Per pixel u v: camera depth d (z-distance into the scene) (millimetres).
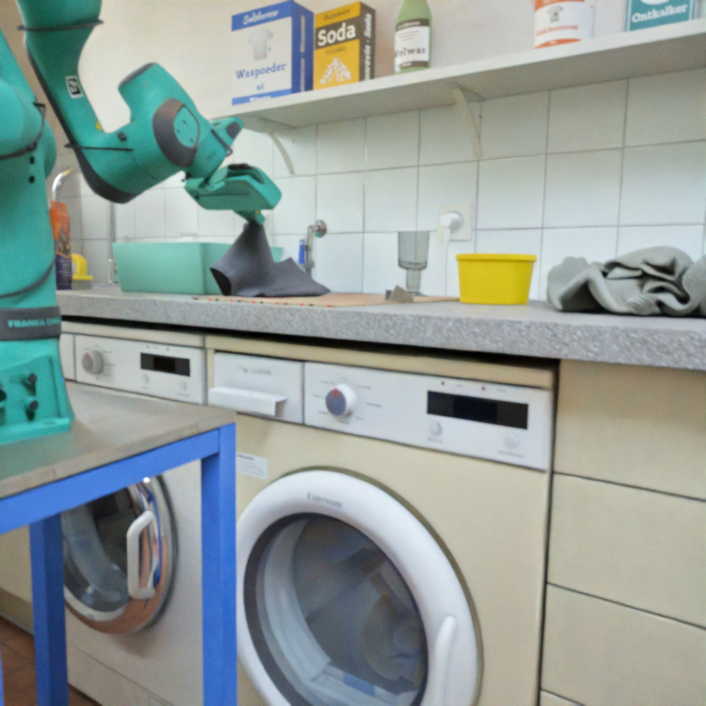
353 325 882
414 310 915
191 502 1158
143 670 1292
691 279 817
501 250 1392
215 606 870
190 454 787
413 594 854
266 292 1133
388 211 1544
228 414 848
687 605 709
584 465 760
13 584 1590
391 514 872
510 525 810
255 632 1047
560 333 721
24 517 585
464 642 829
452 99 1382
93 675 1404
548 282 1066
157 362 1169
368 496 892
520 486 797
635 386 719
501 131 1367
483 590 840
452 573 850
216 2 1804
